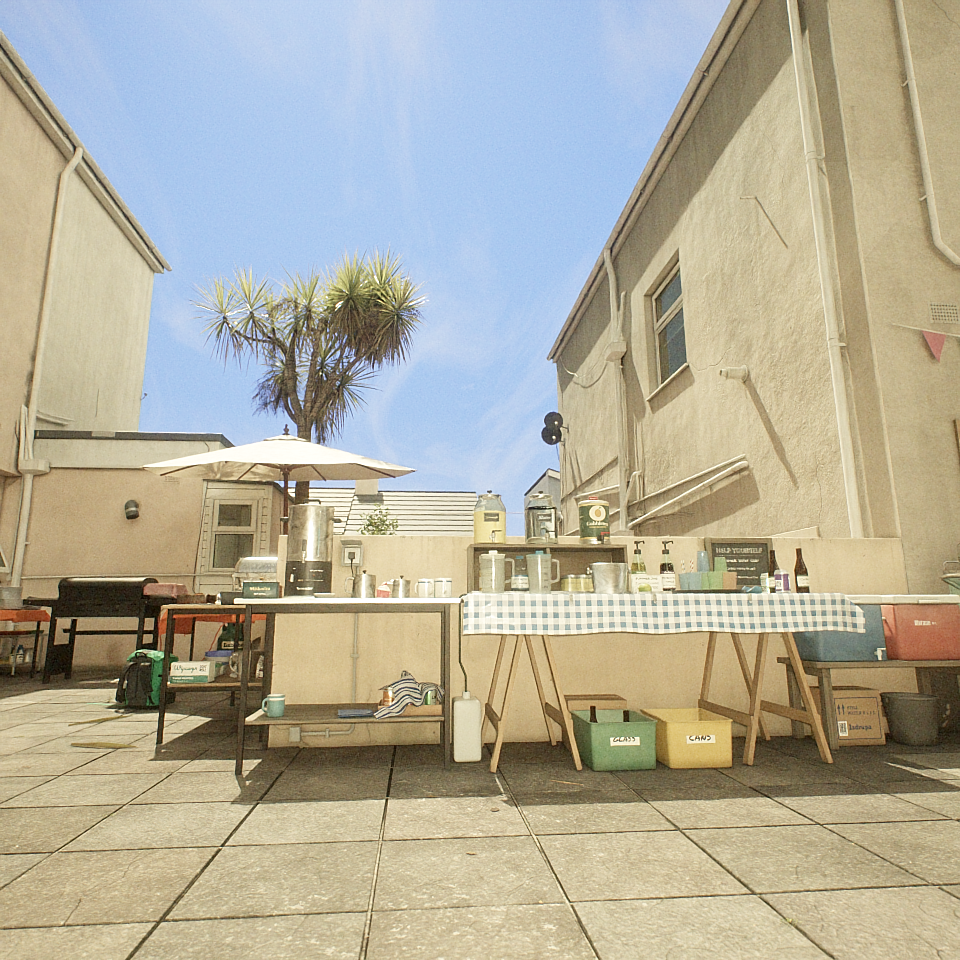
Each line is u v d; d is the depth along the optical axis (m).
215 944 1.346
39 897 1.572
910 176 4.372
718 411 6.207
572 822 2.110
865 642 3.275
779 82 5.227
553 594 2.853
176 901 1.560
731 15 5.766
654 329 8.225
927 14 4.668
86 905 1.528
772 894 1.570
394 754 3.134
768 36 5.401
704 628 2.868
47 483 7.995
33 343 8.166
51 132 8.381
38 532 7.872
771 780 2.612
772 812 2.200
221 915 1.475
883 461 4.004
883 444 4.006
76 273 9.163
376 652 3.448
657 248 7.875
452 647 3.489
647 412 8.139
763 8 5.488
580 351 11.577
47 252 8.445
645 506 8.174
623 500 8.797
